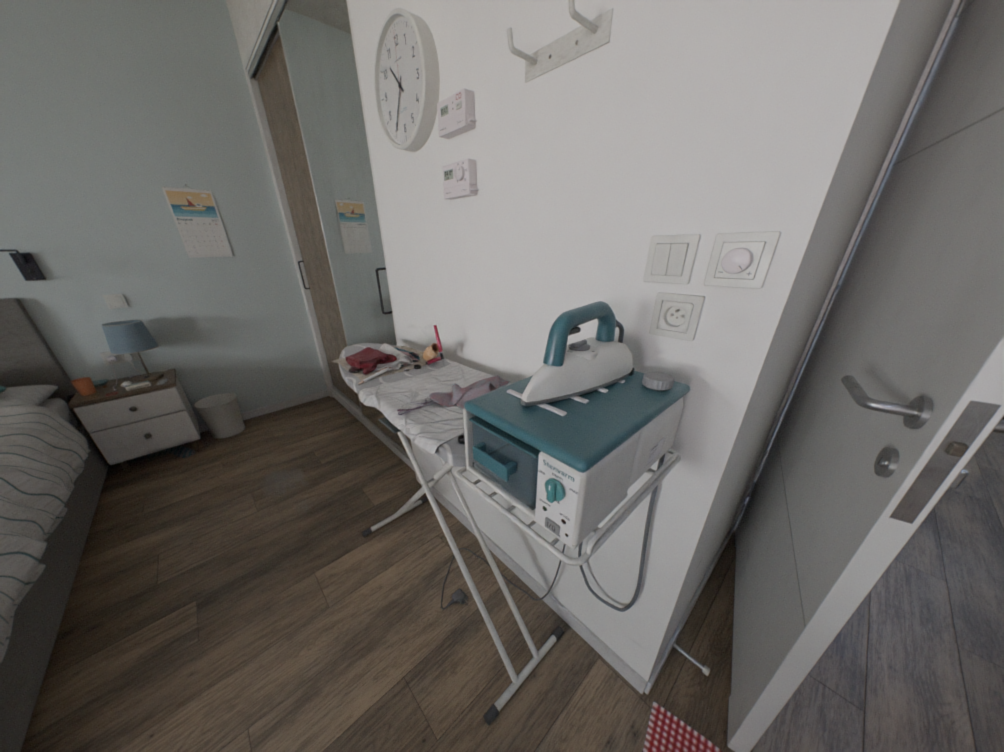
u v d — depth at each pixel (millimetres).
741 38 455
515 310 928
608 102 599
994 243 460
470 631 1165
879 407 520
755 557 1112
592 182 662
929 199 672
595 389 547
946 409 455
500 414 487
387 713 967
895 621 1176
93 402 1812
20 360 1809
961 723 933
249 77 2050
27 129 1646
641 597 895
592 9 576
